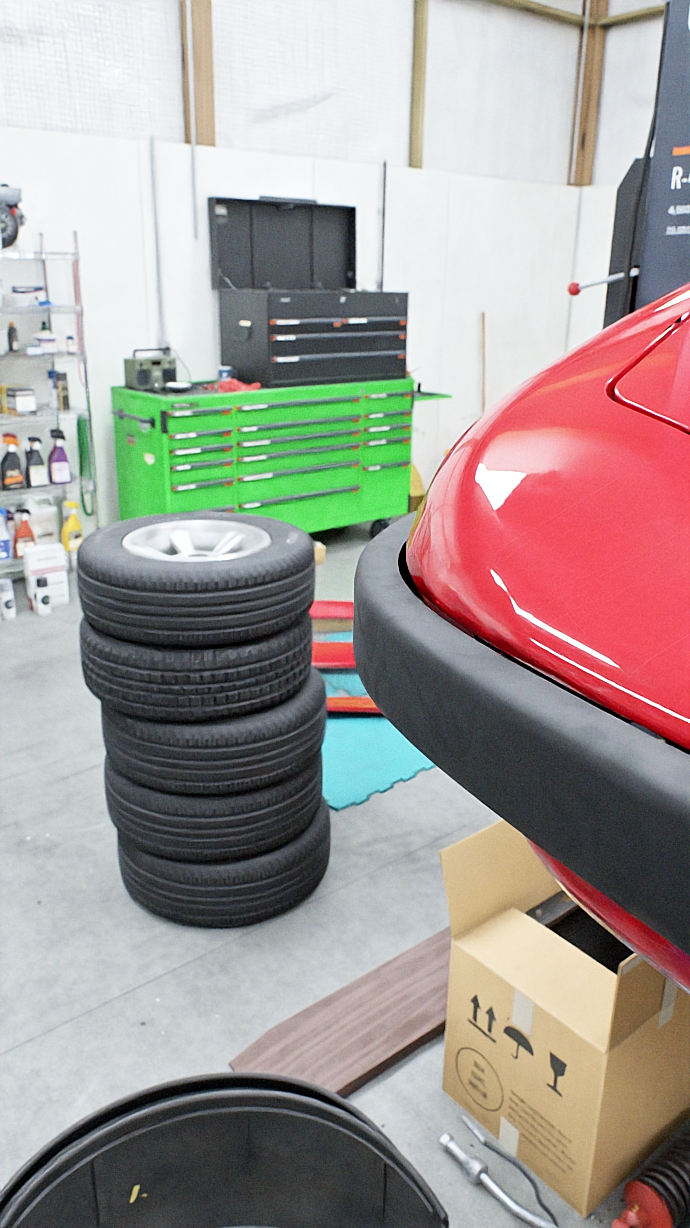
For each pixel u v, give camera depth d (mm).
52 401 4948
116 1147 1633
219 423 5157
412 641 550
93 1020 2235
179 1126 1685
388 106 6271
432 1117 1990
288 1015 2258
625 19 6969
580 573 536
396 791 3246
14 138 4749
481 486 632
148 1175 1693
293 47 5704
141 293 5400
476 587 558
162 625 2241
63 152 4917
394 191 6340
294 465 5562
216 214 5526
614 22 7055
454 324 7025
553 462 642
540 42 6977
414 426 7050
